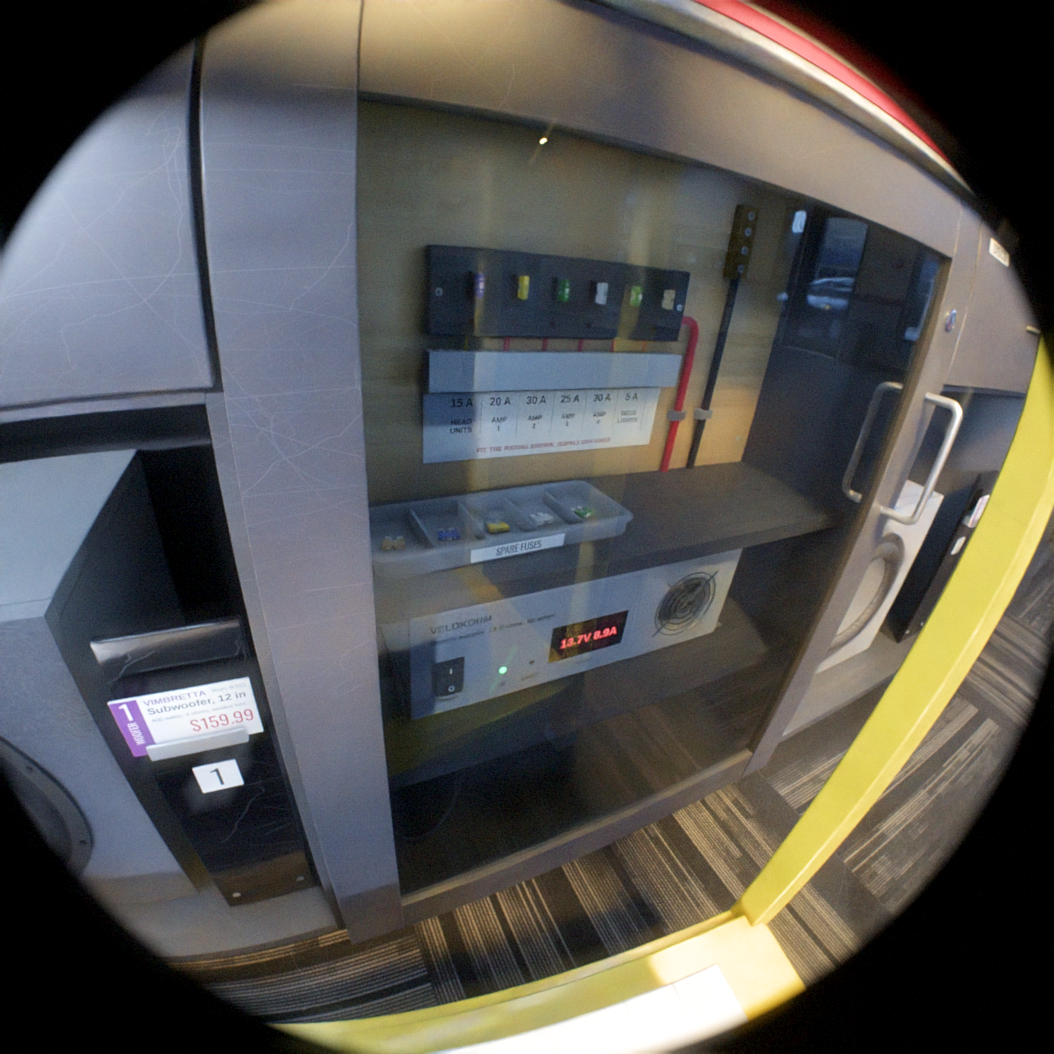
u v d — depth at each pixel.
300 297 0.200
